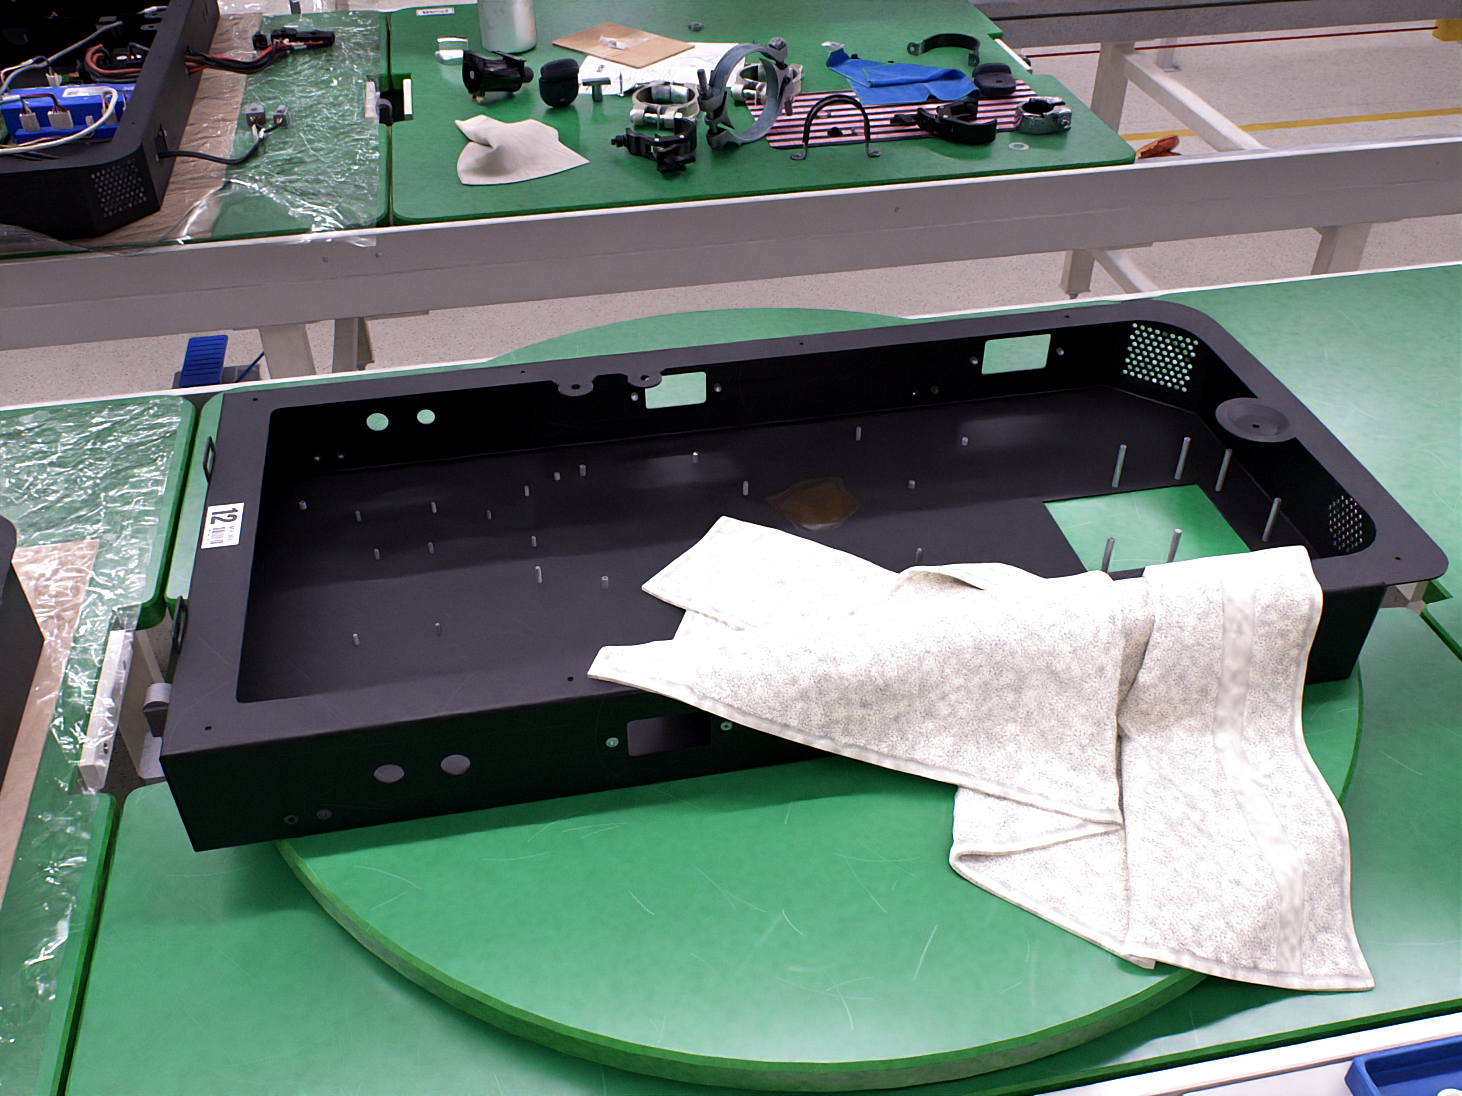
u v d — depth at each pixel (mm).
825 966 861
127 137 1786
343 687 1057
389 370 1529
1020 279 3401
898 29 2456
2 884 959
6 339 1800
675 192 1896
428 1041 866
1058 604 962
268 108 2150
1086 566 1177
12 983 900
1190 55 4720
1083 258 3145
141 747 1720
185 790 892
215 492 1095
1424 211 2125
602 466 1294
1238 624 973
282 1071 850
